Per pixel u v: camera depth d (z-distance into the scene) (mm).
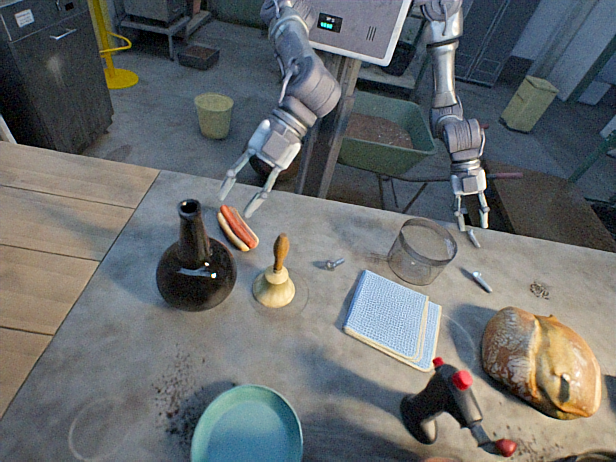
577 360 518
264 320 584
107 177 770
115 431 434
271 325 580
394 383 544
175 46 3676
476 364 593
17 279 558
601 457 344
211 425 451
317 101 495
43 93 1609
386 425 496
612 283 811
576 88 4544
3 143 792
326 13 891
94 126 2073
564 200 1900
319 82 479
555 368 514
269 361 535
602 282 808
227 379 504
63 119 1784
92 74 1959
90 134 2047
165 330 541
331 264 674
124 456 417
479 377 576
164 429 445
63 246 620
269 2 679
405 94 3828
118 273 600
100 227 666
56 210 677
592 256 874
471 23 4017
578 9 4538
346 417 495
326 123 1326
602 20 4276
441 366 444
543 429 530
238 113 2846
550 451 508
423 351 588
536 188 1941
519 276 772
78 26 1764
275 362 535
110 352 502
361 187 2391
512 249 837
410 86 3341
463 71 4421
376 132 2012
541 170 3075
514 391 552
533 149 3376
